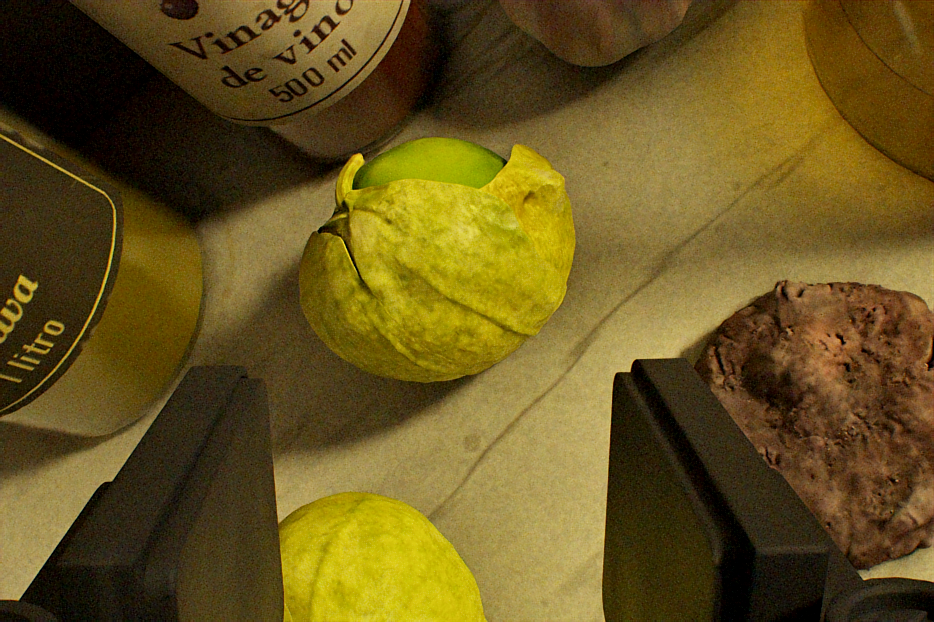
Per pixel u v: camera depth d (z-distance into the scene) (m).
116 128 0.288
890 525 0.174
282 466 0.236
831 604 0.057
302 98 0.217
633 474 0.087
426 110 0.249
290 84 0.211
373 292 0.184
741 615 0.062
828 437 0.182
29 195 0.192
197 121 0.277
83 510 0.080
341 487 0.228
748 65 0.221
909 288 0.195
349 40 0.209
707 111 0.222
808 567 0.060
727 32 0.225
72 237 0.204
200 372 0.090
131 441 0.254
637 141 0.226
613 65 0.233
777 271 0.206
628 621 0.090
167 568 0.060
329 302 0.189
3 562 0.259
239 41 0.193
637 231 0.220
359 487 0.227
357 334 0.189
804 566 0.060
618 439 0.094
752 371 0.189
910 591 0.059
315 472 0.232
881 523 0.176
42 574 0.070
